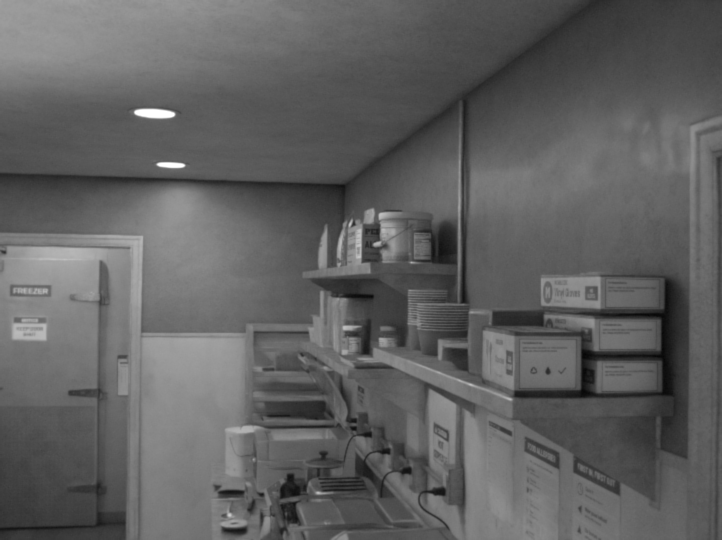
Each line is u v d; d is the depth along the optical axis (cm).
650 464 147.3
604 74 170.3
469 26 194.9
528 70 212.0
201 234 485.7
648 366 142.6
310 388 495.8
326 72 239.1
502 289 228.4
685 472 138.4
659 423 146.6
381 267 261.3
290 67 234.1
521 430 212.4
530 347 139.9
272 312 492.5
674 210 143.6
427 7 182.0
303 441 377.5
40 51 219.2
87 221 473.7
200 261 485.3
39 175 469.2
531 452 205.2
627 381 141.8
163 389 479.8
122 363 633.1
